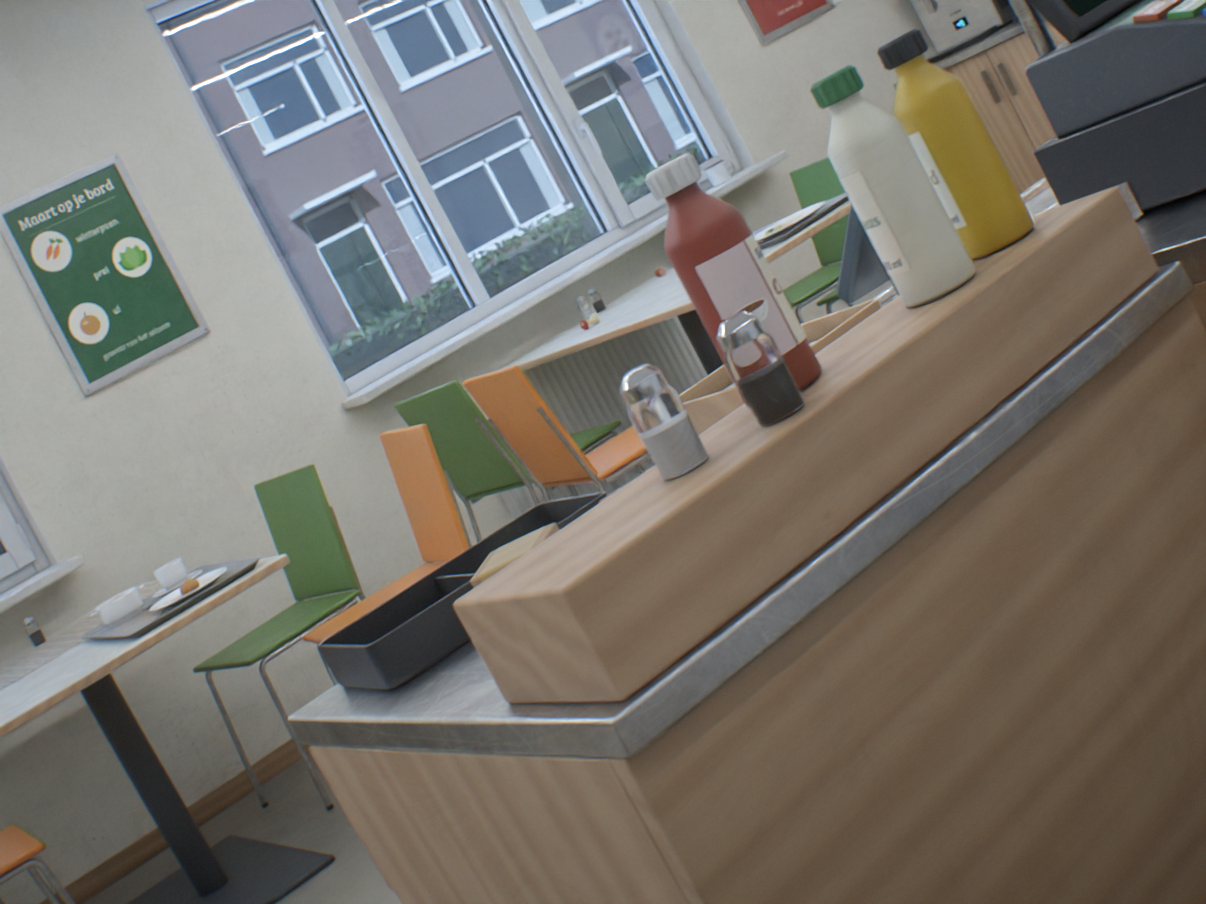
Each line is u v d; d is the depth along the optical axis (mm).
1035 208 2135
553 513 1650
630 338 6095
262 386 5451
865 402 1243
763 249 5119
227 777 5055
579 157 6394
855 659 1180
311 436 5492
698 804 1086
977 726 1220
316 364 5566
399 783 1378
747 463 1176
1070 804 1247
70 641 4372
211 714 5084
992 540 1272
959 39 7179
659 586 1115
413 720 1301
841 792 1145
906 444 1253
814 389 1287
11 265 5133
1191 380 1436
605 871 1158
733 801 1100
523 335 5990
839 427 1225
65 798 4793
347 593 4771
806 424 1210
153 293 5335
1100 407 1369
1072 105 1747
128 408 5207
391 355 5795
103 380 5174
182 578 4252
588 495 1577
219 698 4834
